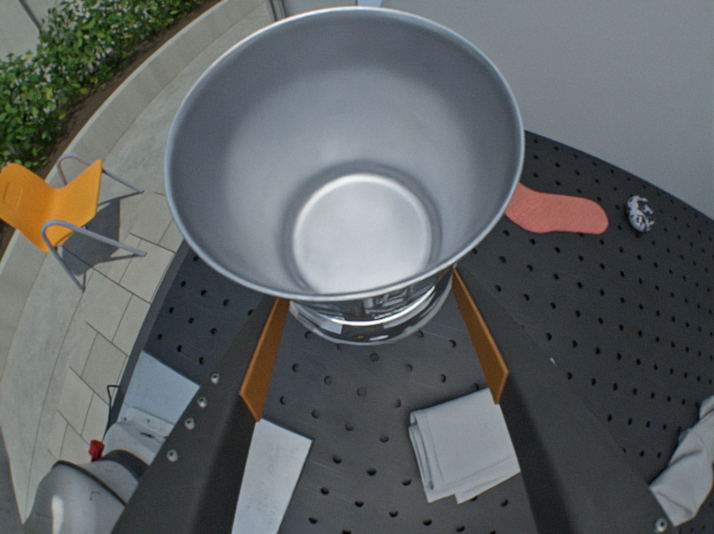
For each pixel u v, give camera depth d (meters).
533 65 0.431
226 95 0.083
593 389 0.369
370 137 0.138
